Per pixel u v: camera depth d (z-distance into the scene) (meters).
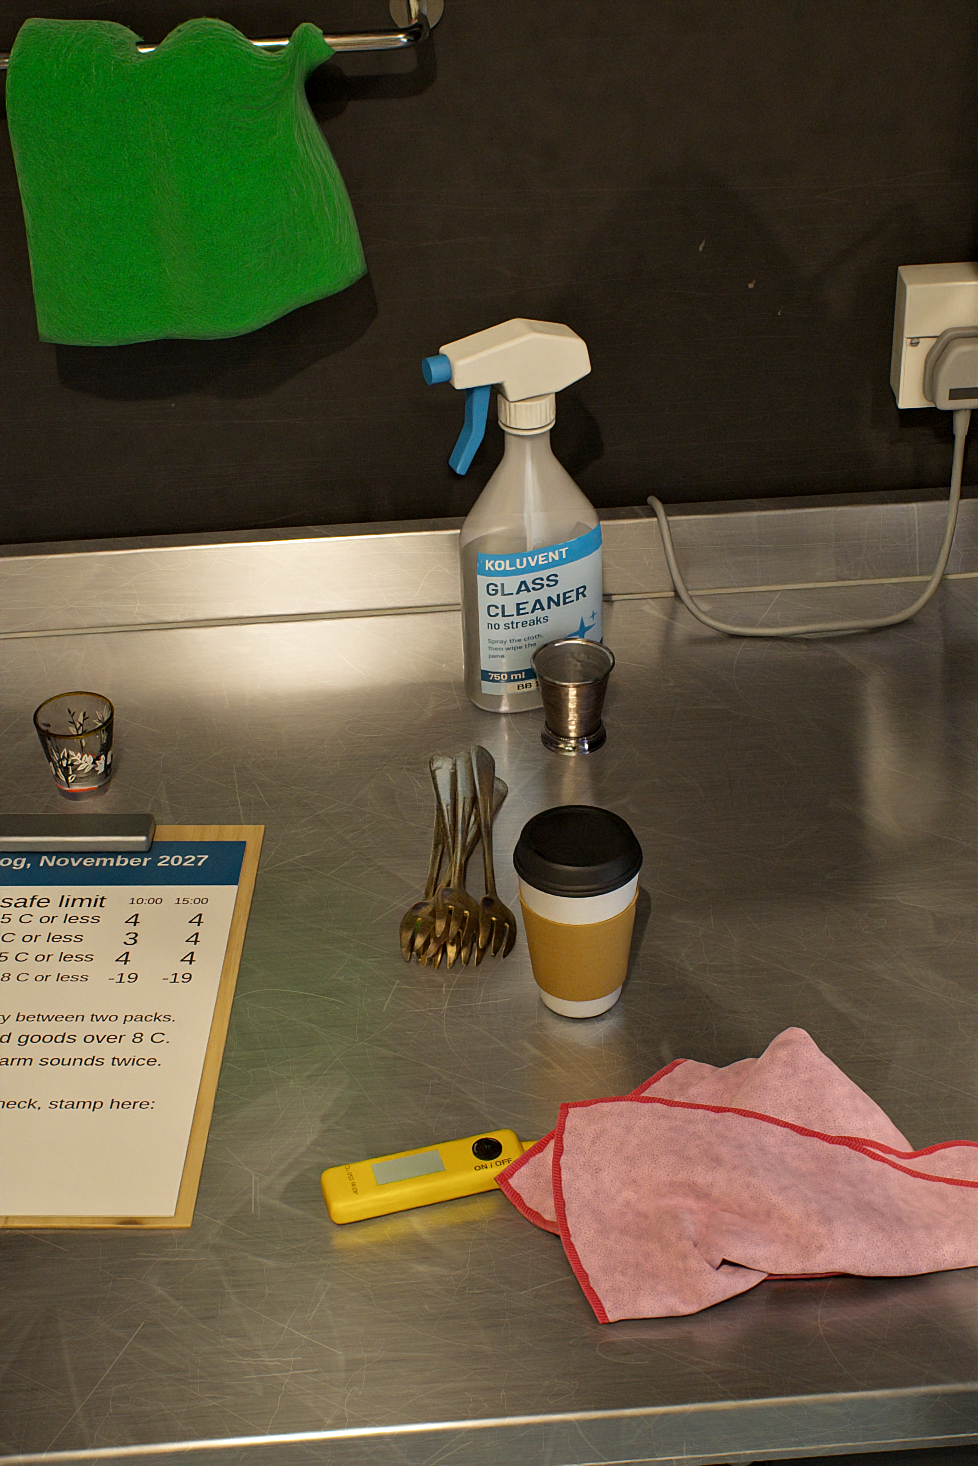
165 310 1.415
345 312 1.518
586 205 1.489
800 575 1.618
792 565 1.614
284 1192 1.174
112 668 1.565
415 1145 1.198
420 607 1.610
